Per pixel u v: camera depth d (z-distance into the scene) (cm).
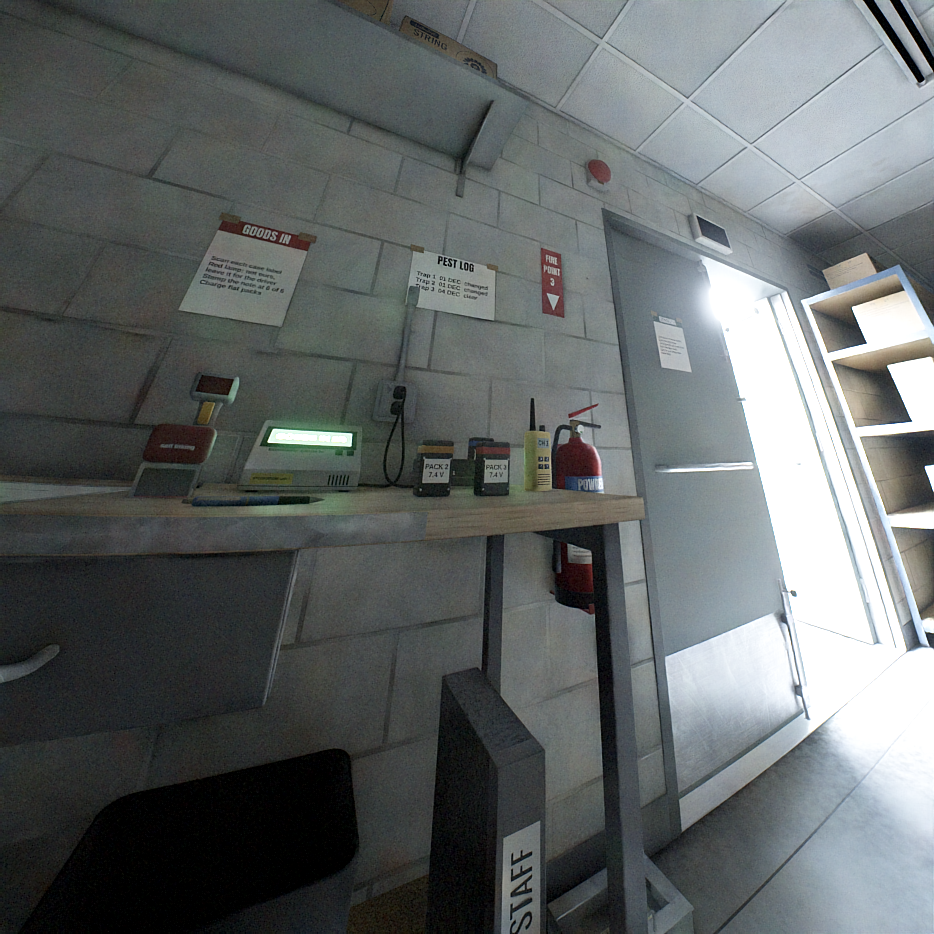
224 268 84.5
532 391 113.4
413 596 76.4
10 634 22.5
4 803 41.4
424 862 58.4
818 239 298.9
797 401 223.2
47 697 22.2
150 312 74.0
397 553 78.4
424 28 114.3
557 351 125.0
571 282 142.9
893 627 160.6
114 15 90.9
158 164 86.4
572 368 125.2
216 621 28.3
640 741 85.0
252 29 96.3
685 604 114.8
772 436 234.6
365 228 108.1
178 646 26.6
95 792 45.4
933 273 351.5
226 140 97.6
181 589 28.1
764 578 136.8
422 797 62.5
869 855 69.7
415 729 66.7
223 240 86.9
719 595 122.9
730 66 168.1
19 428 57.5
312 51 102.4
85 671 23.6
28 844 40.9
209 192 89.9
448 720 53.8
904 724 109.0
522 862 36.7
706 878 68.6
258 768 44.3
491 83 112.2
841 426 210.1
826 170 227.2
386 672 68.6
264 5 91.0
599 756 79.4
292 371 83.2
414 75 109.7
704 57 164.2
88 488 41.7
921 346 203.7
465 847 41.4
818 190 244.4
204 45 99.6
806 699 122.1
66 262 69.9
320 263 97.0
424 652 73.0
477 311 115.4
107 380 66.2
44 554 24.4
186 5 89.9
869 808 81.0
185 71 99.6
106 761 47.2
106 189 78.6
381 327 98.1
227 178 93.6
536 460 68.3
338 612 69.1
